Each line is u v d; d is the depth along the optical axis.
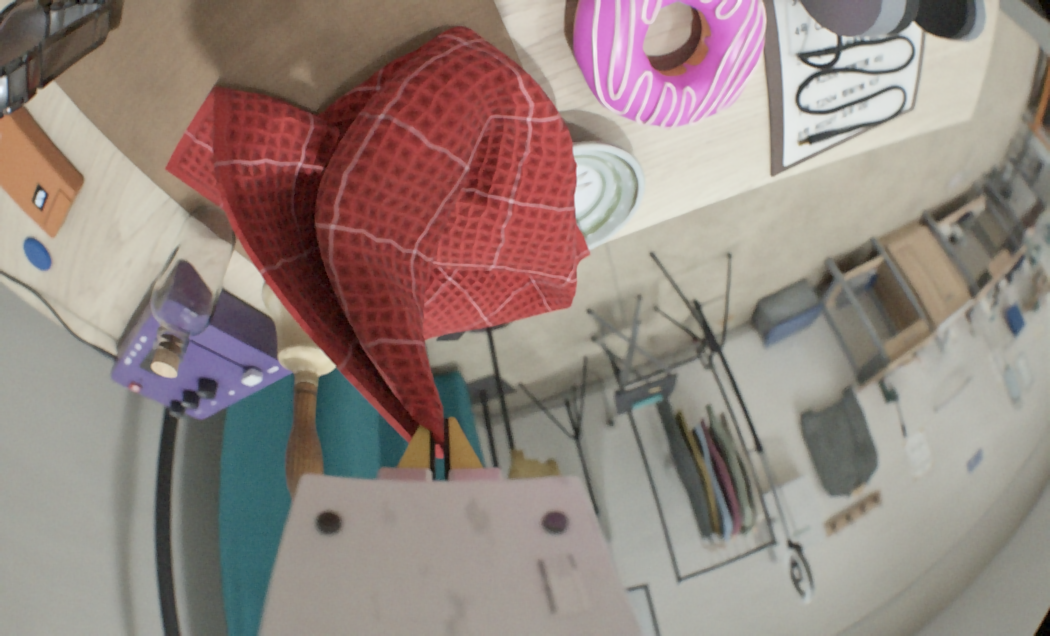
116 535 0.375
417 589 0.060
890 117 0.187
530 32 0.145
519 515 0.081
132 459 0.508
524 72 0.133
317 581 0.056
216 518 0.673
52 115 0.069
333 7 0.111
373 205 0.136
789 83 0.172
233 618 0.433
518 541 0.074
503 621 0.055
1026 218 0.916
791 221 1.525
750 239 1.590
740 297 2.069
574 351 2.163
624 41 0.124
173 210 0.165
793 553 0.946
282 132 0.125
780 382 2.133
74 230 0.132
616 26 0.119
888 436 1.601
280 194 0.142
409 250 0.163
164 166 0.137
